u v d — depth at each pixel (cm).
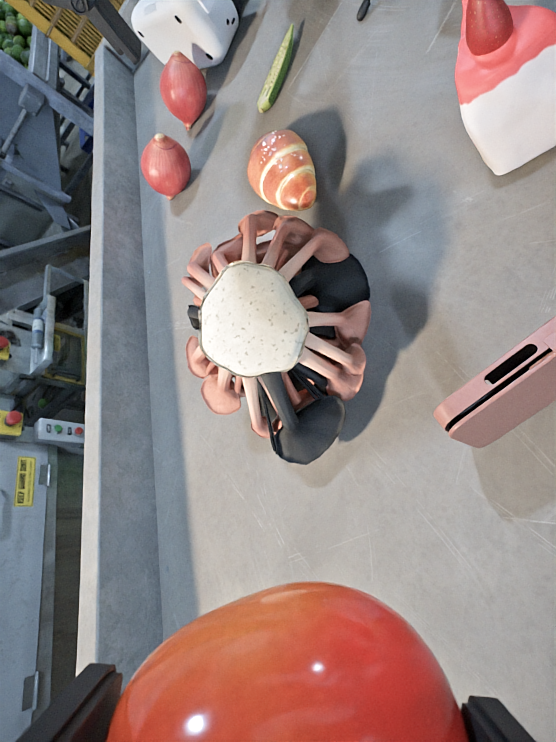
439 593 25.6
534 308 26.2
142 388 52.2
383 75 40.1
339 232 38.7
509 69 25.0
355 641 7.3
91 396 48.1
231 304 29.3
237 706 6.5
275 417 35.5
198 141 61.8
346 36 45.3
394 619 8.3
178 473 45.1
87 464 44.6
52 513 118.2
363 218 37.2
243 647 7.2
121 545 41.0
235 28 60.2
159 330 55.2
